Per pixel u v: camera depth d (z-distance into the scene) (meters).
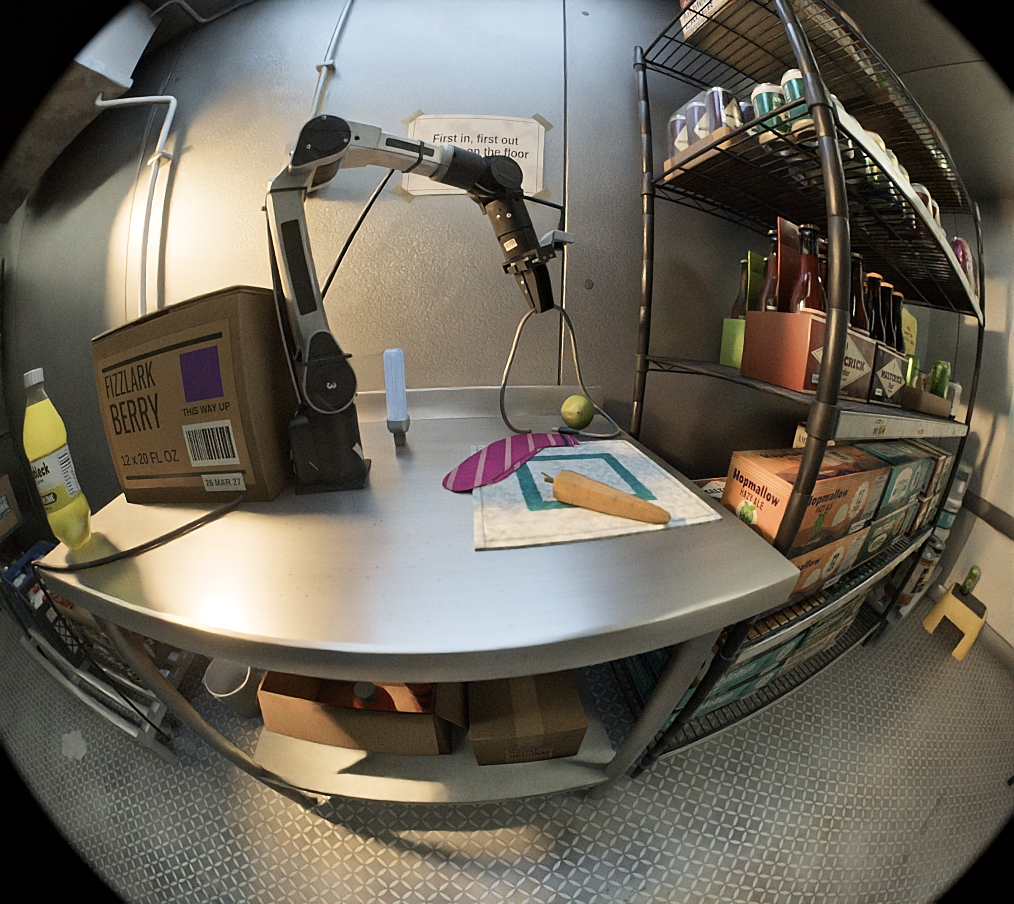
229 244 0.444
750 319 0.409
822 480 0.353
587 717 0.631
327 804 0.458
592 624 0.199
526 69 0.416
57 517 0.112
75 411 0.399
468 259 0.578
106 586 0.127
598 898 0.294
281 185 0.214
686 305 0.683
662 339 0.704
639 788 0.583
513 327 0.643
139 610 0.130
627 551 0.273
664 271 0.646
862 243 0.439
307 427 0.332
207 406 0.260
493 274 0.598
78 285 0.276
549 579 0.241
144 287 0.377
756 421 0.837
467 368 0.657
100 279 0.317
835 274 0.210
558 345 0.672
